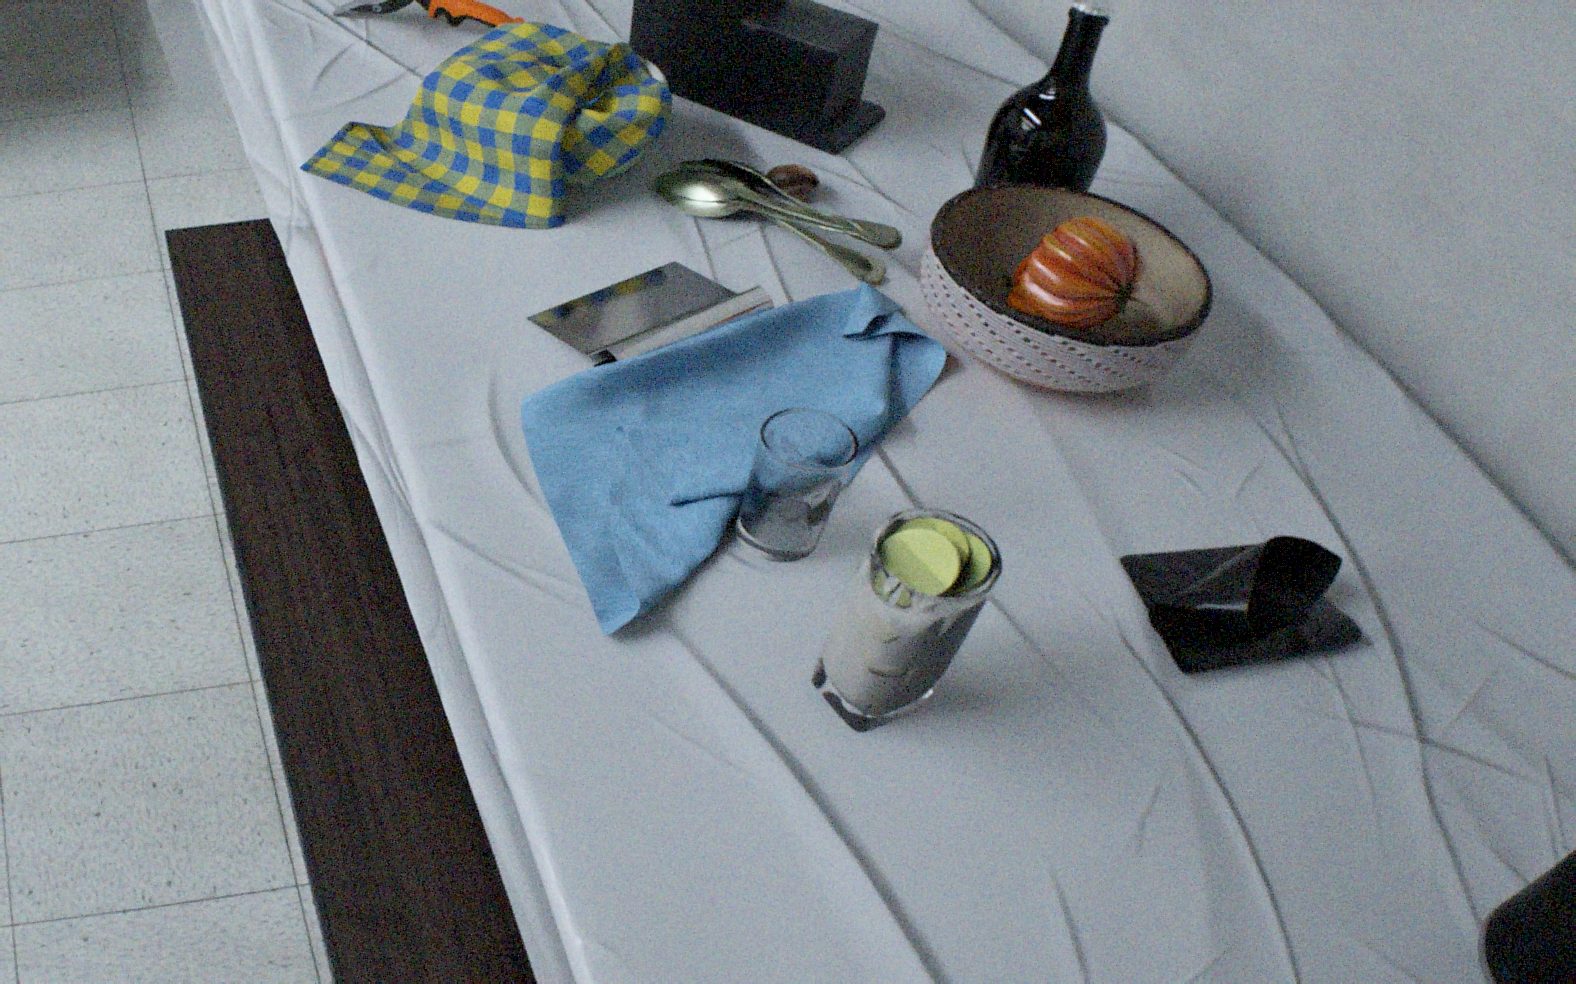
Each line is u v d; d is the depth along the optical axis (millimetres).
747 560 879
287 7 1482
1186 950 646
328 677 1178
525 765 754
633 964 662
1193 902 667
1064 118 1025
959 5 1475
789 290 1093
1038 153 1041
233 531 1310
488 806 868
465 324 1068
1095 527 884
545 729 776
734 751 769
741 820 734
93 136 2689
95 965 1405
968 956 659
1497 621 793
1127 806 719
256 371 1485
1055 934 663
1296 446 934
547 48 1246
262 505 1335
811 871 706
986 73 1366
